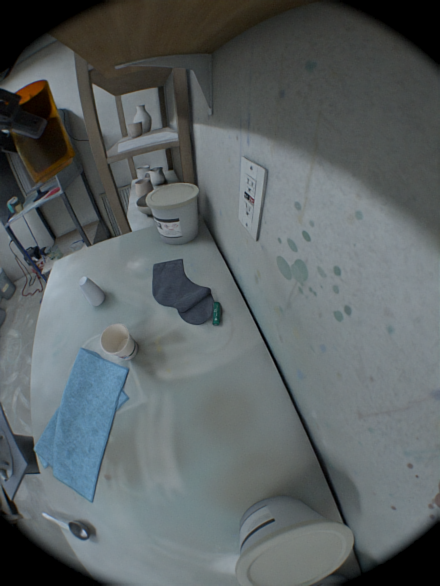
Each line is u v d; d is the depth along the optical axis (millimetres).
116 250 529
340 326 160
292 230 196
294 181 162
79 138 1027
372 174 82
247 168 231
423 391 69
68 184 1004
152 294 428
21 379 960
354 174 96
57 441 195
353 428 148
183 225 481
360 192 98
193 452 239
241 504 177
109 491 169
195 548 109
